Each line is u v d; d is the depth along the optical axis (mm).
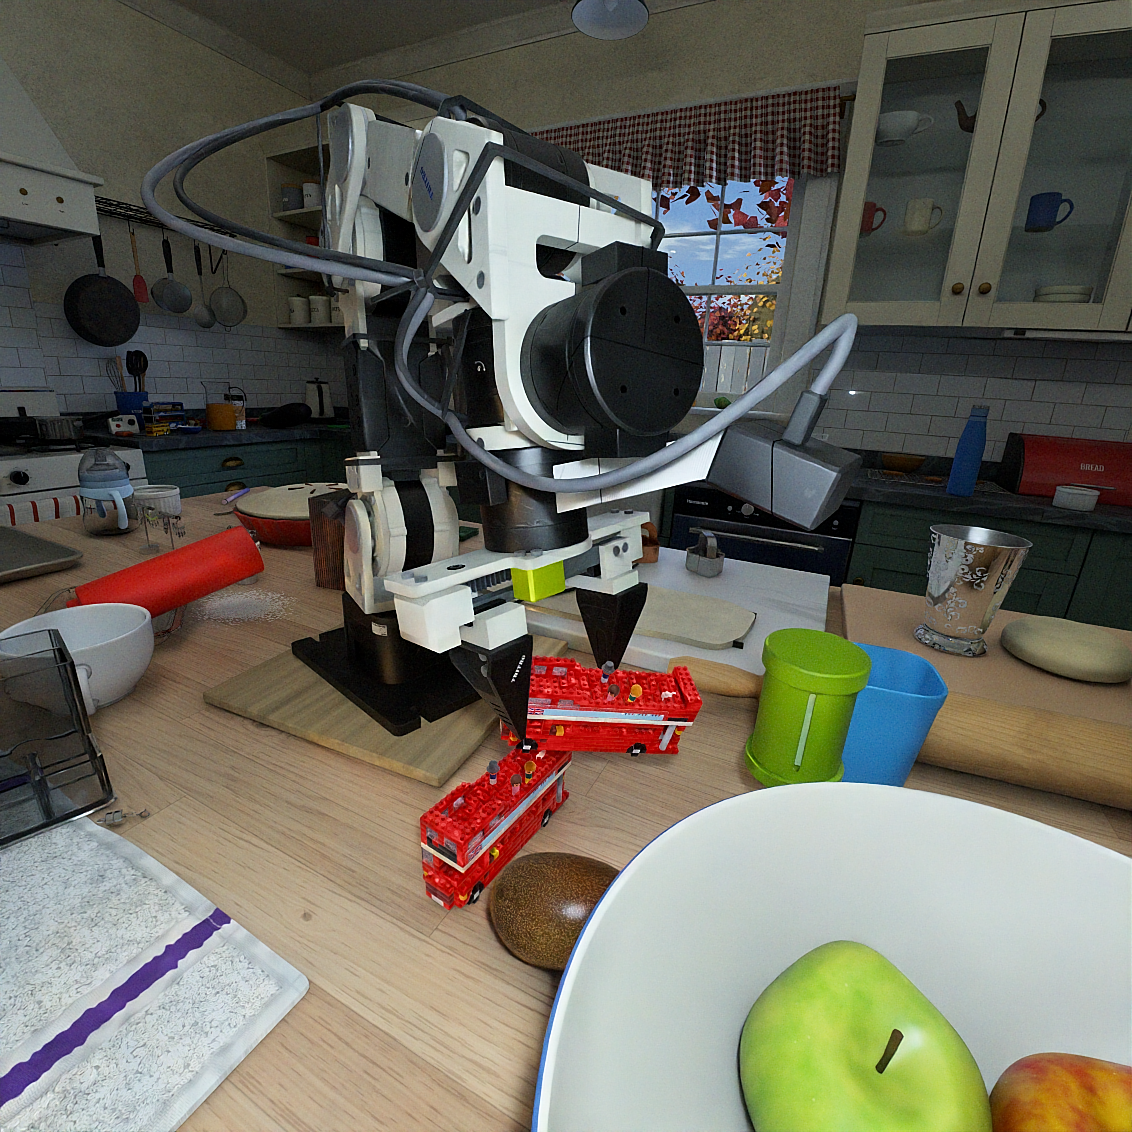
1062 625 533
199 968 234
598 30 1912
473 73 2536
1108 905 193
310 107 324
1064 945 199
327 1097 196
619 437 196
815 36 1943
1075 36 1436
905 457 1998
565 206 215
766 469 188
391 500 404
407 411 406
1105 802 351
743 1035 180
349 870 293
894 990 169
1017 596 1625
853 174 1746
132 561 743
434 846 270
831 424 2246
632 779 374
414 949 253
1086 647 491
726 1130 174
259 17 2380
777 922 218
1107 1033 183
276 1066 204
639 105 2263
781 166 2014
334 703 426
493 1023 224
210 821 319
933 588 548
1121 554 1481
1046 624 535
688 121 2130
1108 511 1522
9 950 233
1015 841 211
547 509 258
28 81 1949
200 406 2759
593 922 163
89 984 223
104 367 2356
